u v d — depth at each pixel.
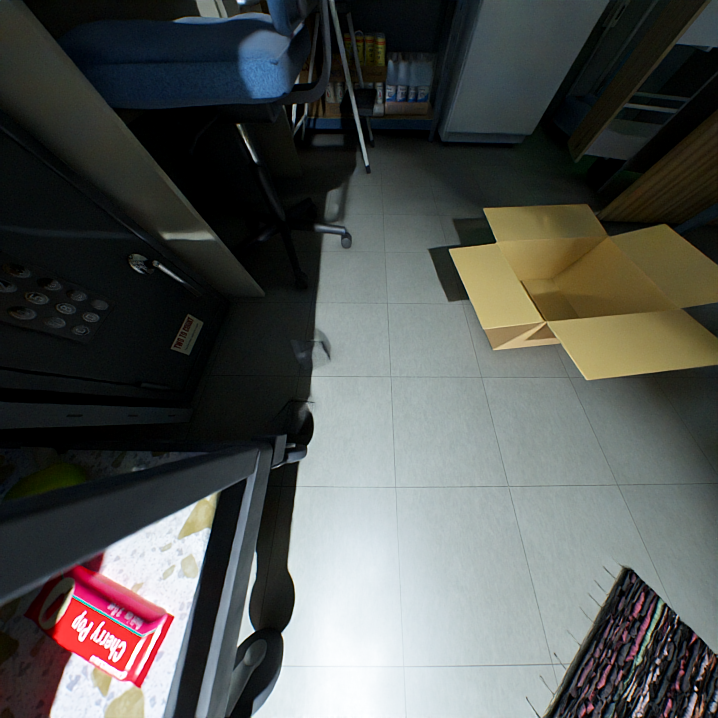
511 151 1.143
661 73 1.091
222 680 0.181
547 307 0.610
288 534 0.374
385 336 0.572
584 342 0.360
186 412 0.450
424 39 1.064
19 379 0.237
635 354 0.347
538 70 0.850
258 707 0.236
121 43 0.238
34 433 0.440
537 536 0.375
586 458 0.436
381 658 0.307
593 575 0.351
